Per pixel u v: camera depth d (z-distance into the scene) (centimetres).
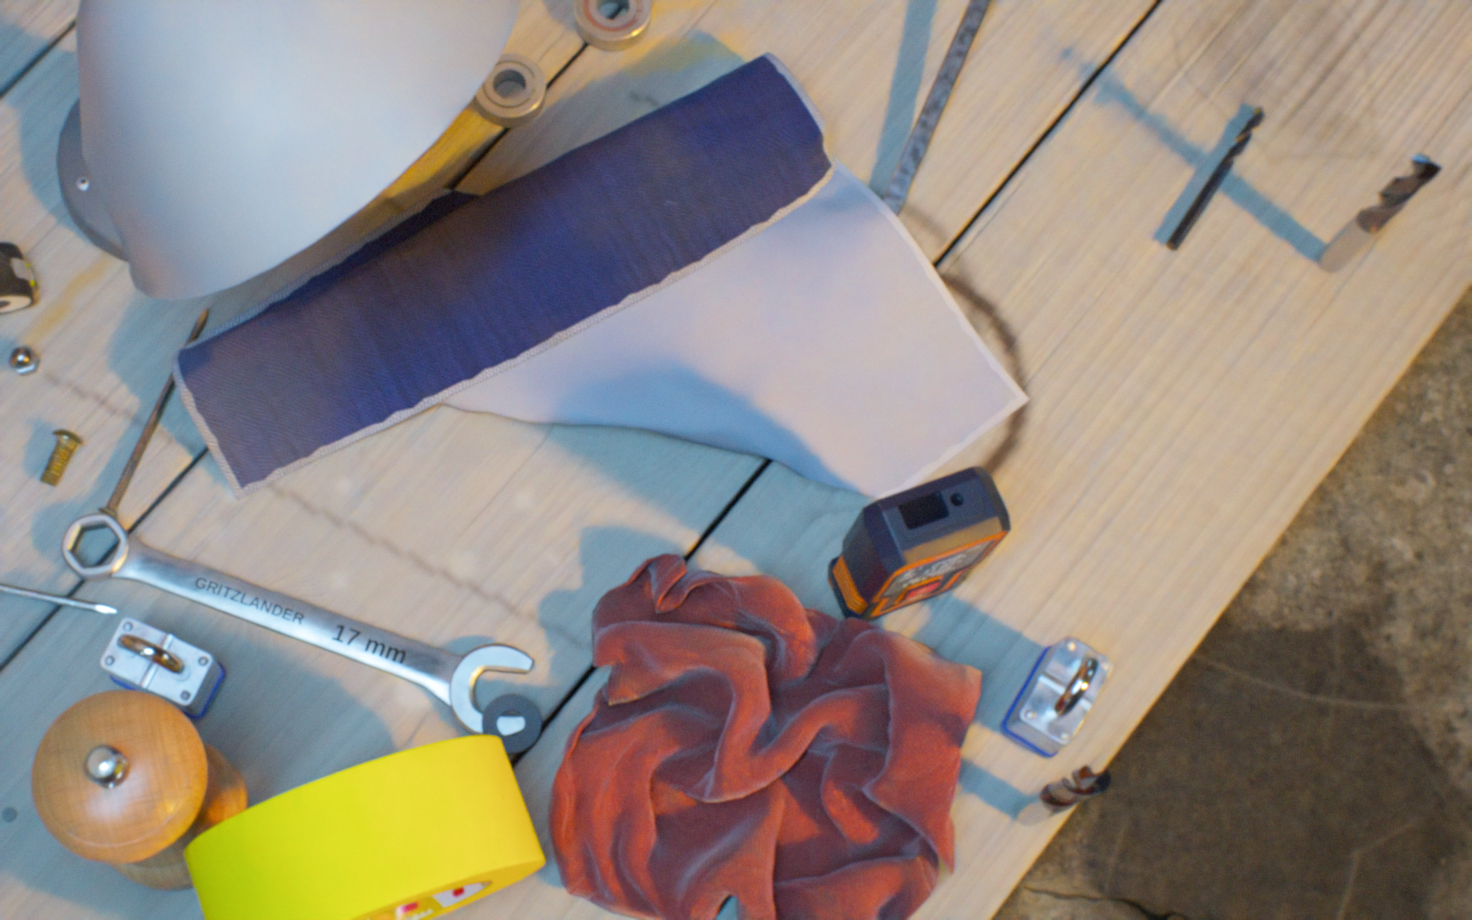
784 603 79.2
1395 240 88.4
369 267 84.3
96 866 79.6
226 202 63.0
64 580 83.0
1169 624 83.2
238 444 83.6
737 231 86.6
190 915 79.1
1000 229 88.3
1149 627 83.1
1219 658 162.2
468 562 83.5
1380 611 163.5
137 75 63.1
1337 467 167.1
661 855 78.9
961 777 81.2
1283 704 161.1
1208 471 85.1
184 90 62.3
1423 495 166.5
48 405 85.3
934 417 85.5
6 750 80.9
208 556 83.4
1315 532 165.4
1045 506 84.6
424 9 63.5
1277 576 164.2
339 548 83.6
